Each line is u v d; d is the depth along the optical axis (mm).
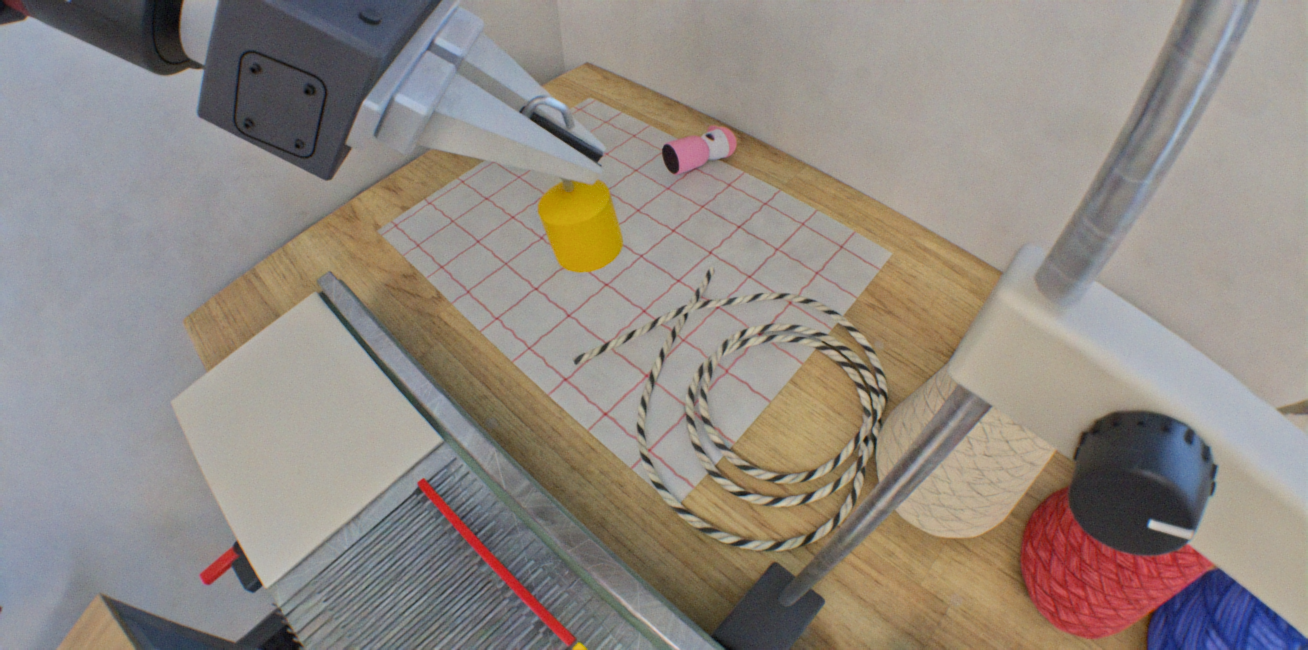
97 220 452
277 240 633
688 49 650
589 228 208
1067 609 296
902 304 505
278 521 343
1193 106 58
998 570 354
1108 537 88
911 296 510
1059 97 390
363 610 310
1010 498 319
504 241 572
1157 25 299
